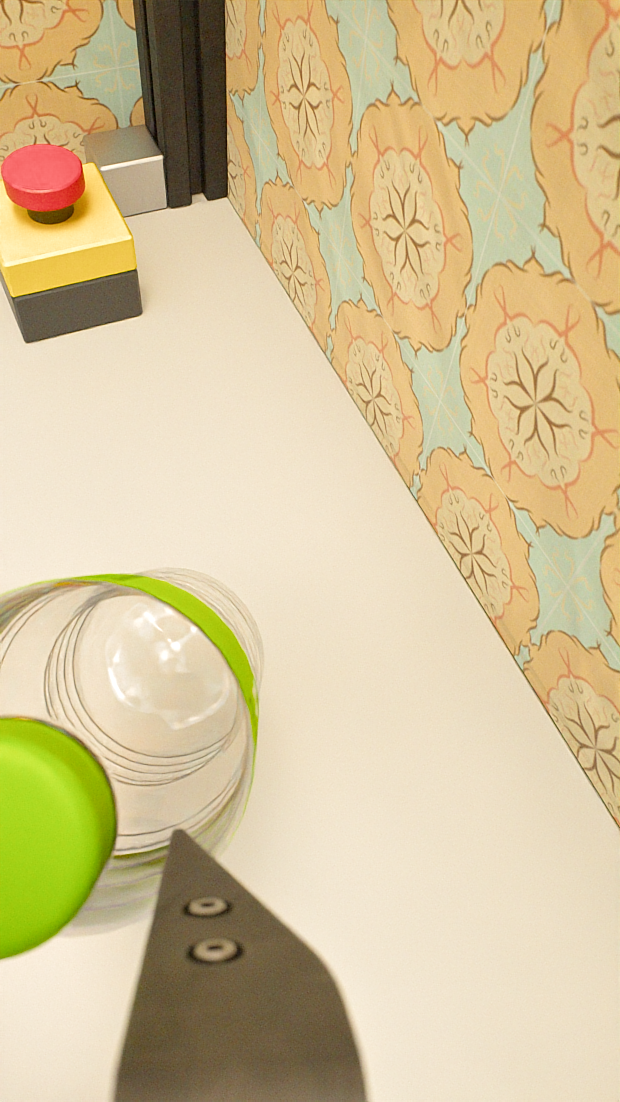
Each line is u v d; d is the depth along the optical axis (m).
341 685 0.382
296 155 0.436
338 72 0.368
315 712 0.375
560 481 0.316
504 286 0.308
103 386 0.463
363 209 0.388
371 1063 0.307
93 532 0.414
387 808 0.355
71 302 0.464
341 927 0.330
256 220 0.521
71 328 0.478
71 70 0.488
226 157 0.530
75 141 0.522
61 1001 0.309
